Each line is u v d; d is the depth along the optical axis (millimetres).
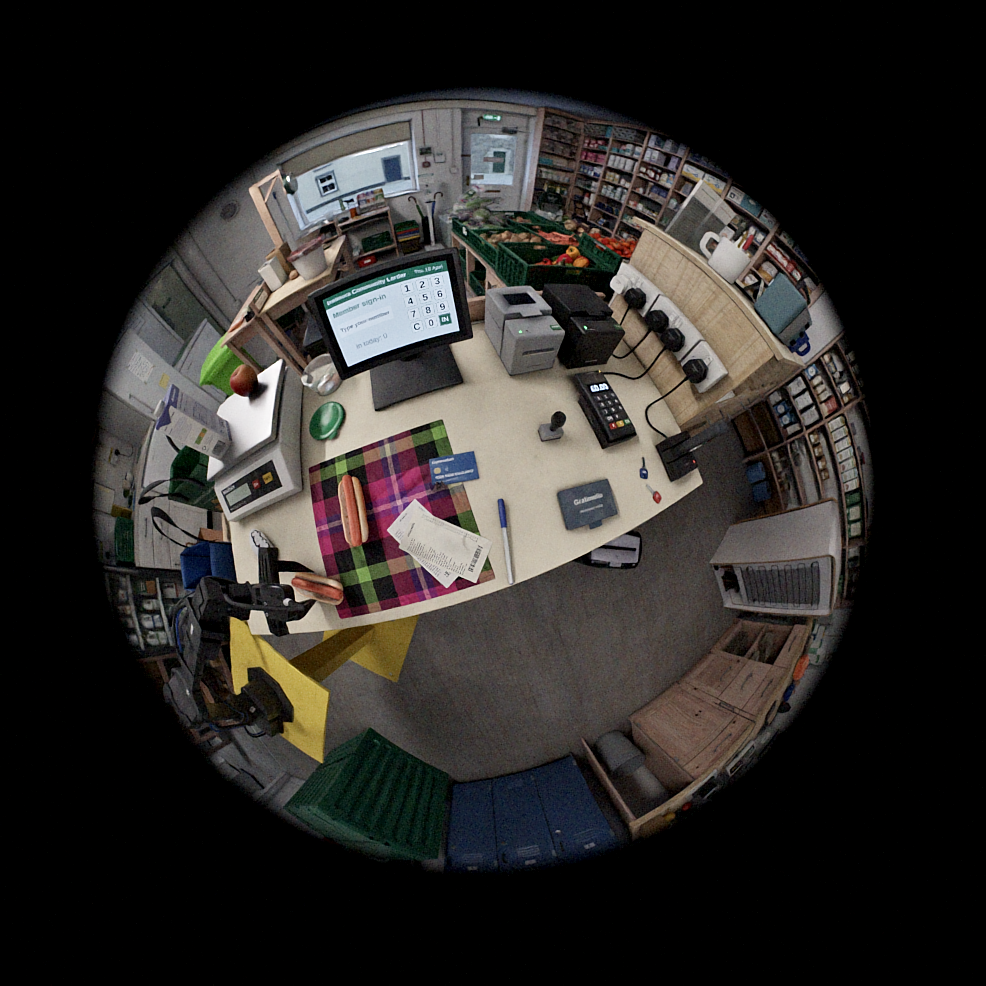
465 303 337
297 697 314
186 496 336
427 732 881
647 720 719
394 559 377
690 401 407
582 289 404
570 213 1871
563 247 969
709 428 302
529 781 623
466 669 1031
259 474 341
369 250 1850
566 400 467
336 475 413
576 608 1131
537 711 946
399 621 1083
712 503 1302
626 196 928
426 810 351
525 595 1152
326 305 255
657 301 338
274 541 372
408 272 267
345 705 894
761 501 1301
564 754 811
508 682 1010
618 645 1059
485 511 404
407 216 1720
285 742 631
